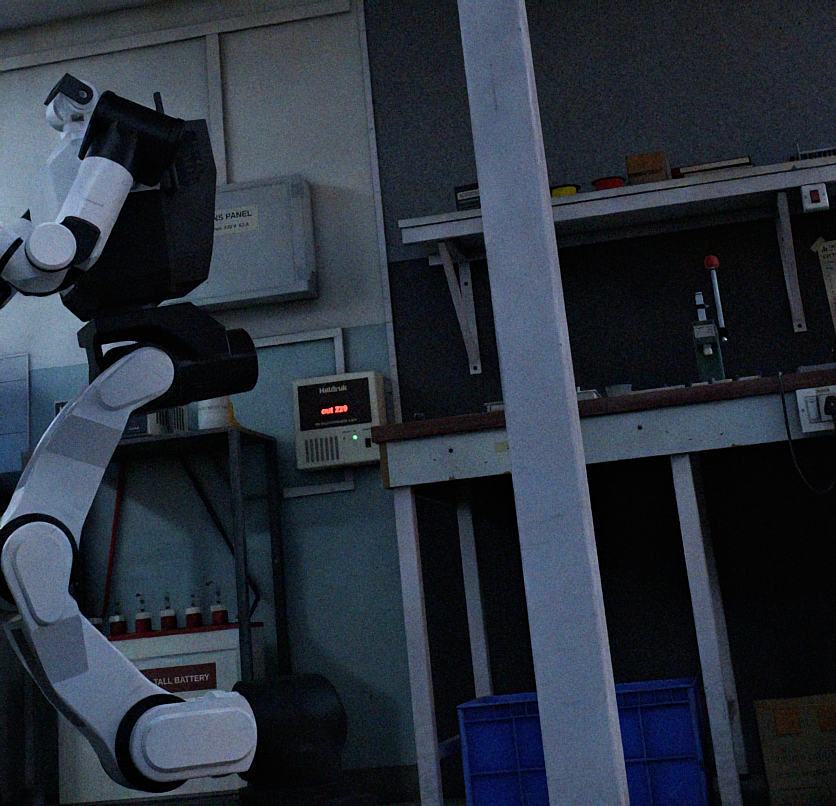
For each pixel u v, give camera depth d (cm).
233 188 447.4
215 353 270.8
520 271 233.7
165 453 430.9
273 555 418.6
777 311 413.9
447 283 436.2
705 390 324.5
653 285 423.3
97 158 253.2
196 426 439.3
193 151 278.9
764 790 346.4
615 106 441.6
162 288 269.1
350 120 458.1
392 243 443.4
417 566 329.3
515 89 243.0
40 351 456.8
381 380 428.1
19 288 244.0
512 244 235.3
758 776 374.0
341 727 258.0
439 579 411.5
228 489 431.6
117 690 246.2
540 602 218.3
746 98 433.9
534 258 233.9
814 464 399.9
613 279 426.3
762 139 429.3
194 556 427.8
